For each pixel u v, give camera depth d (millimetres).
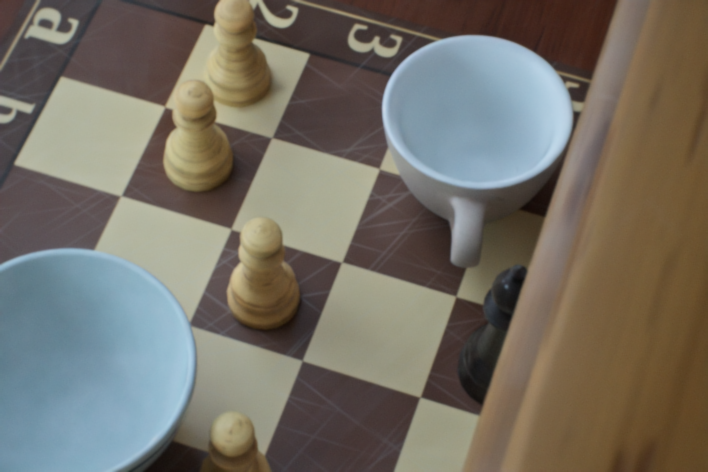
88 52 739
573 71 738
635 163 93
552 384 86
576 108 728
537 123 687
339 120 722
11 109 722
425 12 754
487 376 644
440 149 704
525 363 134
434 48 682
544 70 678
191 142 688
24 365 637
